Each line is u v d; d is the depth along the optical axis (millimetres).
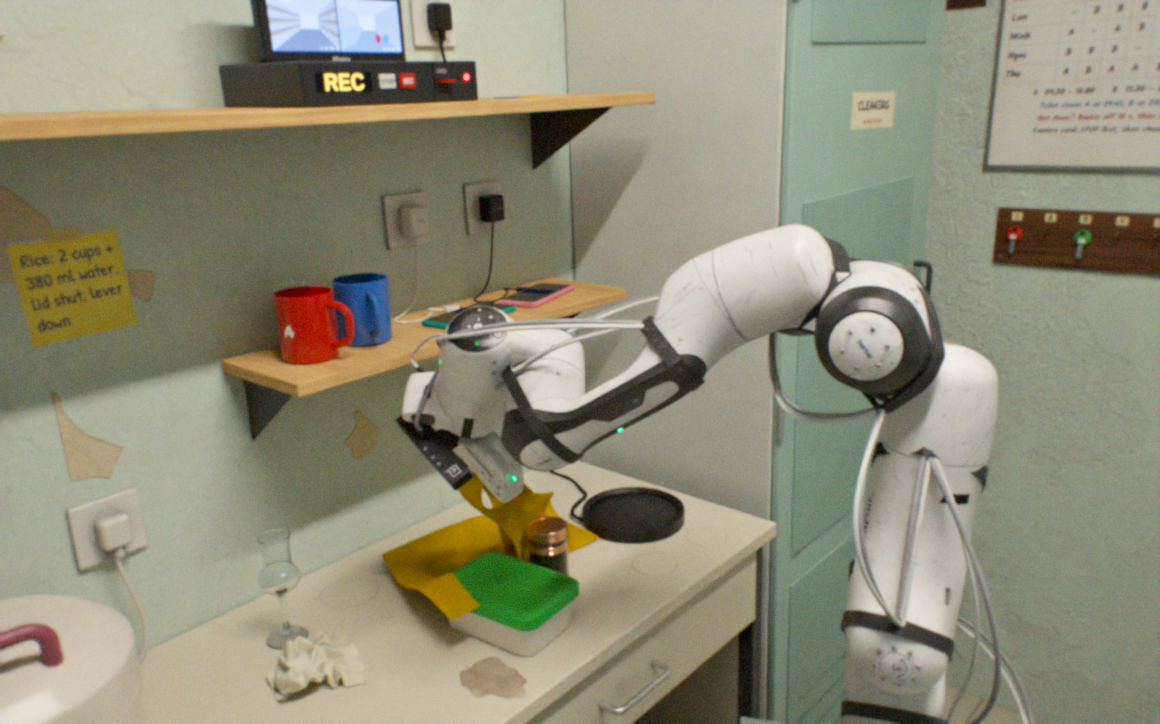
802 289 955
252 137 1275
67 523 1178
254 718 1131
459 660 1223
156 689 1196
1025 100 1959
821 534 1788
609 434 1059
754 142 1488
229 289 1285
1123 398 1984
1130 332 1946
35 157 1085
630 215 1690
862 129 1626
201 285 1254
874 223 1721
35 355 1119
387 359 1270
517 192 1669
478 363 1063
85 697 837
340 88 1085
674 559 1457
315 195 1361
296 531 1433
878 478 997
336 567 1474
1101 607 2120
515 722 1120
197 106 1213
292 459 1406
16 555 1141
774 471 1619
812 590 1789
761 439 1618
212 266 1261
